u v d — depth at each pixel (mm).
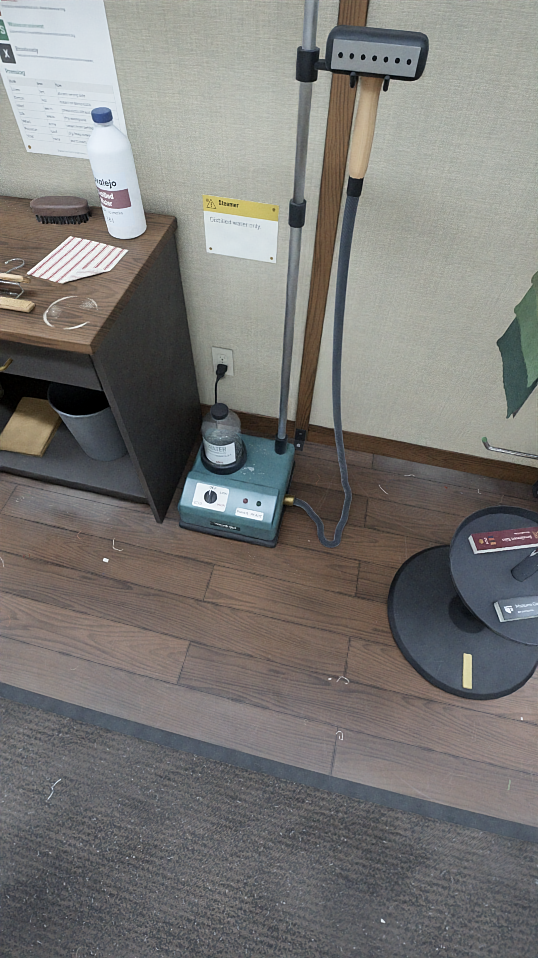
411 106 857
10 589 1435
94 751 1190
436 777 1171
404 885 1043
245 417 1745
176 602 1422
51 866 1053
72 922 997
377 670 1318
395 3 743
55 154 1088
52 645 1343
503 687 1269
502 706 1266
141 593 1436
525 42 743
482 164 907
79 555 1503
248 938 988
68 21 862
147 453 1311
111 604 1415
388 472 1703
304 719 1245
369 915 1013
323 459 1732
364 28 616
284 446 1519
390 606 1404
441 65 796
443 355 1311
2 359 1023
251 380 1580
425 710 1260
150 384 1232
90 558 1498
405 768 1182
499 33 743
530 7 707
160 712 1249
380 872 1057
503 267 1066
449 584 1426
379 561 1506
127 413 1128
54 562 1488
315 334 1350
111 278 990
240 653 1340
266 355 1470
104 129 904
